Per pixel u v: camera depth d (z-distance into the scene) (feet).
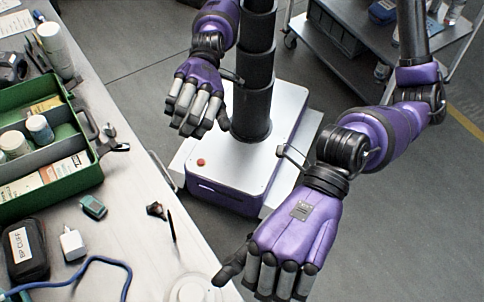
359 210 7.282
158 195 4.001
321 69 8.959
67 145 4.066
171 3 9.955
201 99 3.717
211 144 6.803
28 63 4.835
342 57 8.225
